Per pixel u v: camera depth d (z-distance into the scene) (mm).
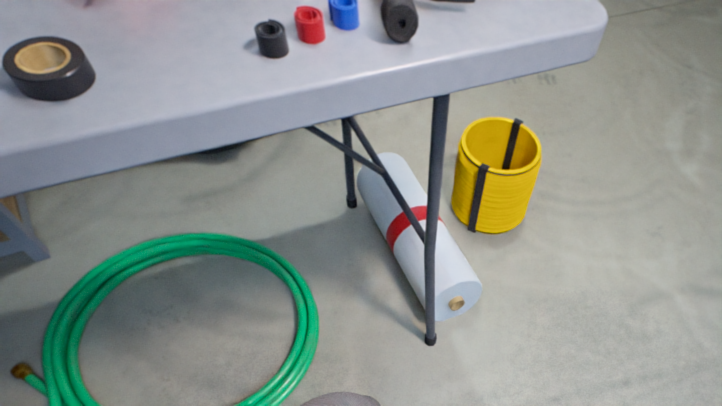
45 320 1114
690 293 1383
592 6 581
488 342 1234
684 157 1622
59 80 404
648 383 1243
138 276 1189
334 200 1363
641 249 1429
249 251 1208
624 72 1776
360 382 1146
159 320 1149
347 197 1326
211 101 440
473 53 520
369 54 494
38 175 418
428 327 1143
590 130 1620
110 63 444
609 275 1373
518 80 1682
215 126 455
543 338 1260
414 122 1532
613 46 1835
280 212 1322
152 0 487
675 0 2027
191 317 1162
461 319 1253
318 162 1414
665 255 1431
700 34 1944
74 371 1043
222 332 1156
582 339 1273
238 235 1275
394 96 518
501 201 1258
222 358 1129
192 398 1081
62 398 1028
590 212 1465
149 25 472
